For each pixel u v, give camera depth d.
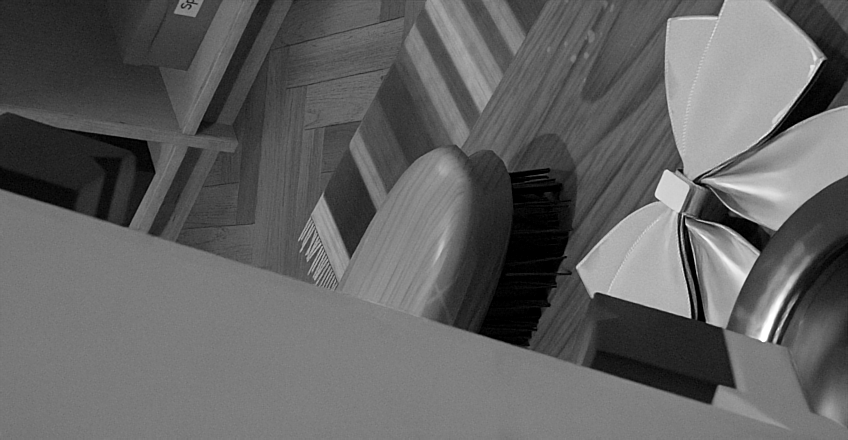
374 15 2.621
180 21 2.841
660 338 0.123
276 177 2.831
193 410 0.064
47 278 0.072
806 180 0.499
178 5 2.817
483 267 0.589
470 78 2.370
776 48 0.503
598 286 0.563
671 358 0.119
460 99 2.385
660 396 0.081
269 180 2.851
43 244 0.076
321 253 2.672
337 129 2.678
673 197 0.529
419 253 0.590
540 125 0.625
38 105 2.802
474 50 2.370
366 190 2.572
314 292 0.081
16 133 0.126
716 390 0.117
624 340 0.120
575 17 0.614
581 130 0.604
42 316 0.068
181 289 0.075
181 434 0.062
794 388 0.120
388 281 0.605
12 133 0.126
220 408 0.065
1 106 2.760
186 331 0.071
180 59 2.899
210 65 2.847
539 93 0.627
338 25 2.712
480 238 0.586
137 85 2.959
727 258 0.517
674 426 0.077
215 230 3.001
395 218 0.605
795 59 0.497
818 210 0.334
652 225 0.538
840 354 0.354
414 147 2.472
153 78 2.994
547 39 0.627
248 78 2.932
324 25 2.751
